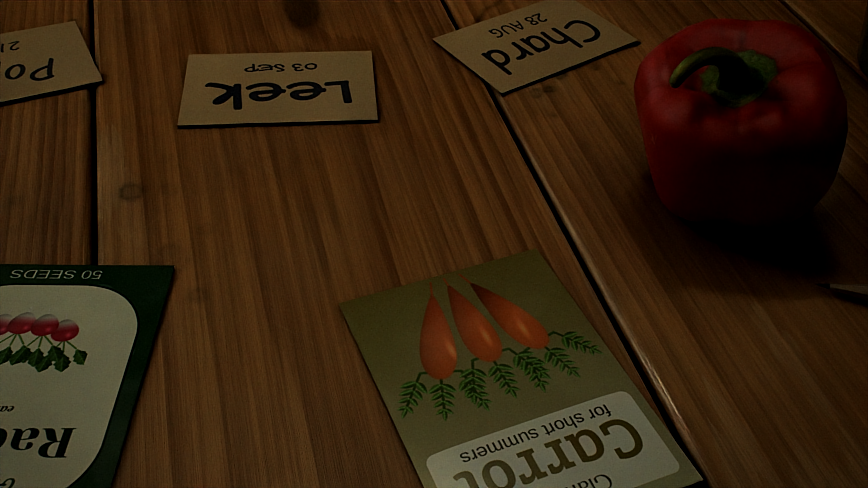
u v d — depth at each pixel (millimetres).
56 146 418
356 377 328
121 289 352
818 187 359
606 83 471
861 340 350
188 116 435
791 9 535
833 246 387
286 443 308
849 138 442
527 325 345
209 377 326
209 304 352
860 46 482
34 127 427
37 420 308
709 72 370
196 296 354
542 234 387
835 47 504
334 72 464
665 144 355
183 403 318
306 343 339
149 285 355
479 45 488
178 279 361
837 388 333
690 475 302
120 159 413
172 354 333
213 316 347
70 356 328
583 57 485
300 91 452
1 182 399
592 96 462
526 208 399
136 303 348
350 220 389
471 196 403
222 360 332
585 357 336
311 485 296
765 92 356
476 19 513
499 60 478
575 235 388
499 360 333
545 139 435
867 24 470
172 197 396
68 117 434
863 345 348
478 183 410
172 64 469
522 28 502
